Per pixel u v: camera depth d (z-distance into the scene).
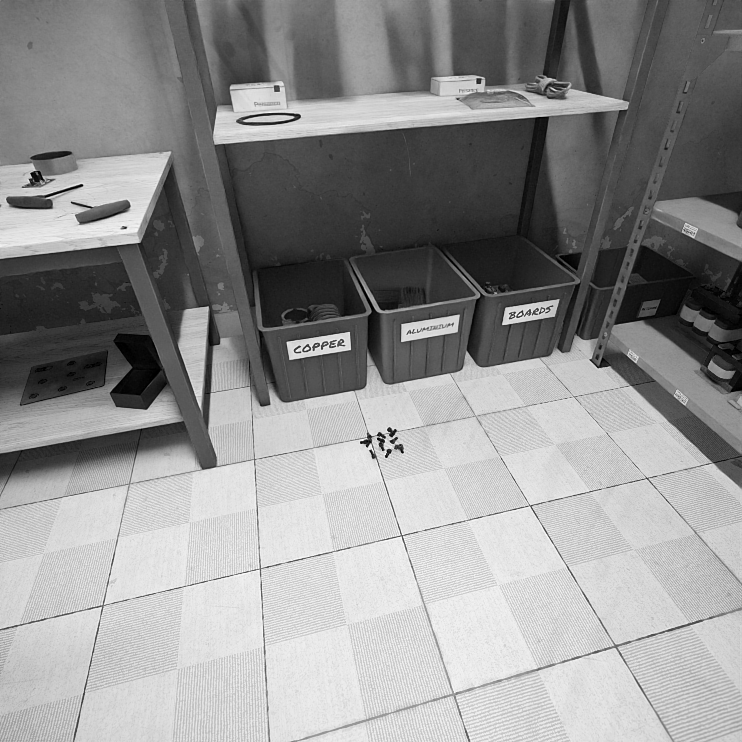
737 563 0.940
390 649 0.835
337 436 1.255
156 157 1.216
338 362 1.314
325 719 0.756
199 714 0.767
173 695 0.789
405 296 1.590
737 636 0.833
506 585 0.920
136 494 1.124
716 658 0.807
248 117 1.063
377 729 0.743
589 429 1.245
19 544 1.027
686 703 0.757
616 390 1.365
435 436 1.243
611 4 1.318
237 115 1.101
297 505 1.084
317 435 1.260
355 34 1.220
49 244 0.779
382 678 0.799
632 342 1.331
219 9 1.127
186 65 0.846
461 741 0.727
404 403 1.351
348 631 0.861
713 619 0.857
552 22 1.291
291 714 0.762
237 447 1.235
